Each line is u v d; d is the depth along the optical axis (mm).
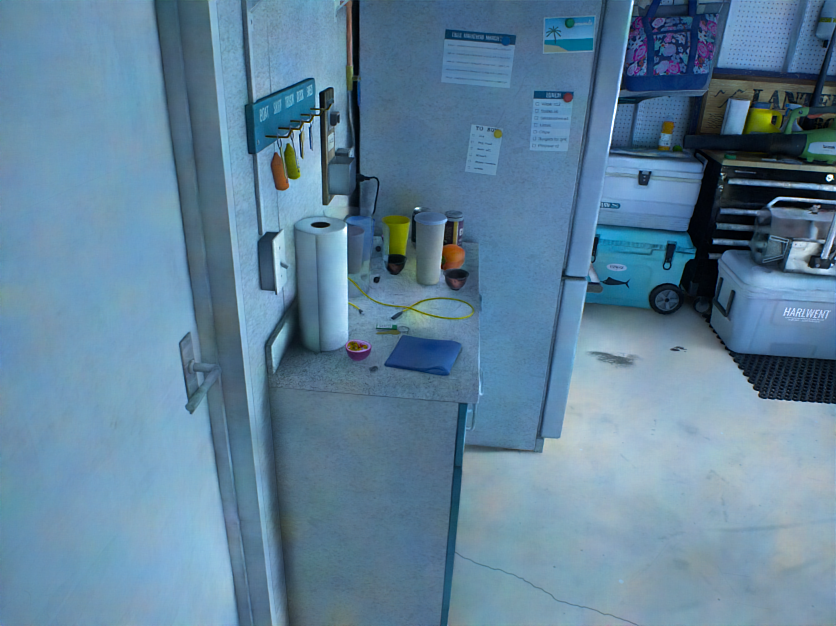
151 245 936
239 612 1472
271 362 1291
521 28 1803
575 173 1977
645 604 1879
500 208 2050
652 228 3598
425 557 1506
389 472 1395
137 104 863
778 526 2186
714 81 3529
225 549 1358
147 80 884
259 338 1247
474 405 1772
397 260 1830
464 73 1872
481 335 2268
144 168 897
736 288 3196
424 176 2025
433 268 1727
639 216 3564
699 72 3173
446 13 1803
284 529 1506
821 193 3303
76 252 750
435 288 1731
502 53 1838
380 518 1461
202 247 1052
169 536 1069
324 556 1536
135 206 880
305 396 1322
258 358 1250
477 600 1874
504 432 2452
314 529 1497
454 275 1748
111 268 831
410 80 1896
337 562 1541
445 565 1526
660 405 2847
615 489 2335
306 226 1309
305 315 1368
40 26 652
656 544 2096
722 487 2362
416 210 1980
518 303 2198
